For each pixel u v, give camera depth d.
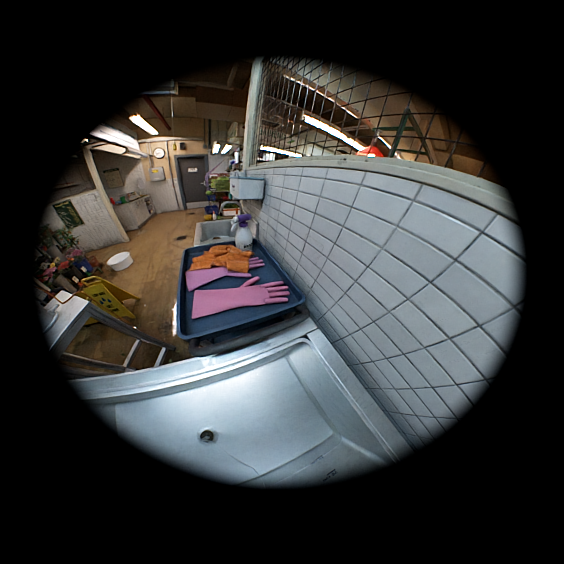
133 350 0.616
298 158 0.330
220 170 3.490
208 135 2.451
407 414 0.143
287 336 0.333
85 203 1.011
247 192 0.495
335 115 1.658
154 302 1.107
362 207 0.201
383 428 0.138
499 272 0.055
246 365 0.280
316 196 0.289
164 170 2.656
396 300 0.188
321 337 0.339
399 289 0.180
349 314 0.297
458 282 0.100
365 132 2.033
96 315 0.287
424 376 0.134
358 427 0.172
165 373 0.199
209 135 2.462
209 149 2.783
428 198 0.108
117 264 1.250
